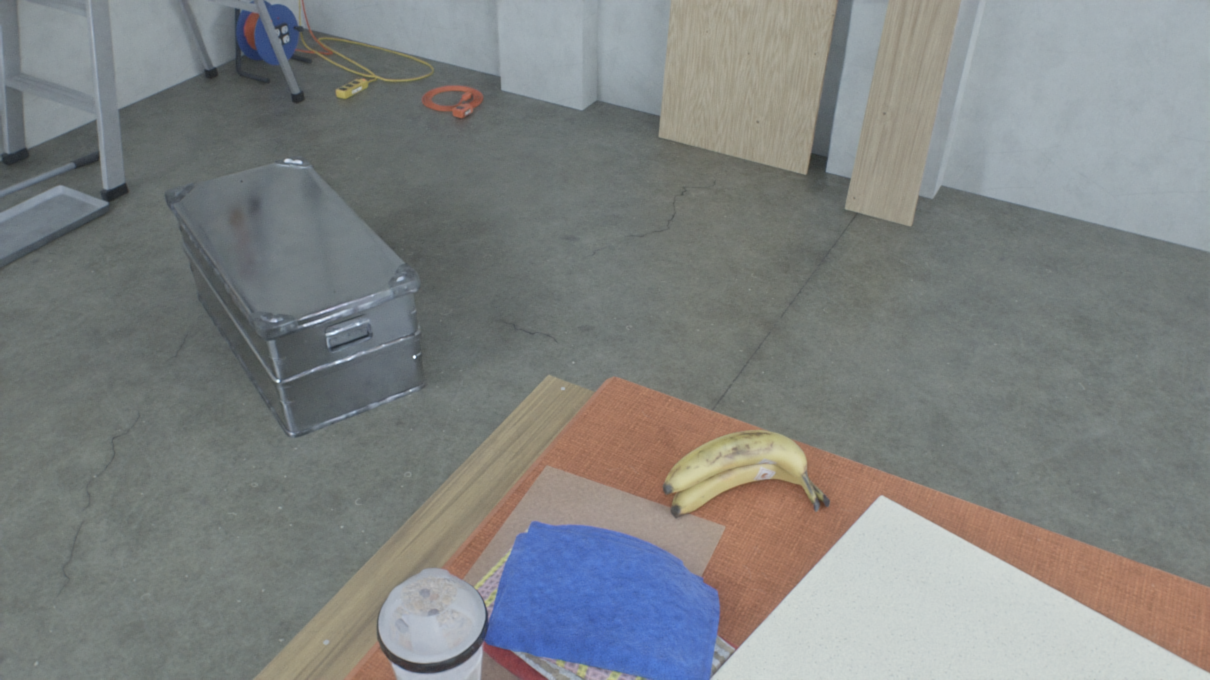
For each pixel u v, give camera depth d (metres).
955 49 3.293
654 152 3.864
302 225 2.717
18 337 2.879
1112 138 3.312
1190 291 3.156
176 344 2.863
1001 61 3.357
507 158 3.806
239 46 4.312
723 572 1.115
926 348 2.900
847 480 1.232
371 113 4.106
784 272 3.207
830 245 3.342
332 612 1.107
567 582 1.028
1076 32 3.198
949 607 1.036
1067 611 1.034
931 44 3.159
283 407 2.511
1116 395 2.744
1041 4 3.205
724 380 2.771
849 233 3.405
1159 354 2.894
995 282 3.180
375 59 4.563
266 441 2.550
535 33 4.075
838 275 3.198
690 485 1.153
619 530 1.158
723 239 3.362
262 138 3.911
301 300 2.438
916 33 3.167
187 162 3.744
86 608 2.132
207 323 2.945
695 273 3.195
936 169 3.541
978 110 3.480
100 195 3.538
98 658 2.034
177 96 4.212
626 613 0.999
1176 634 1.057
